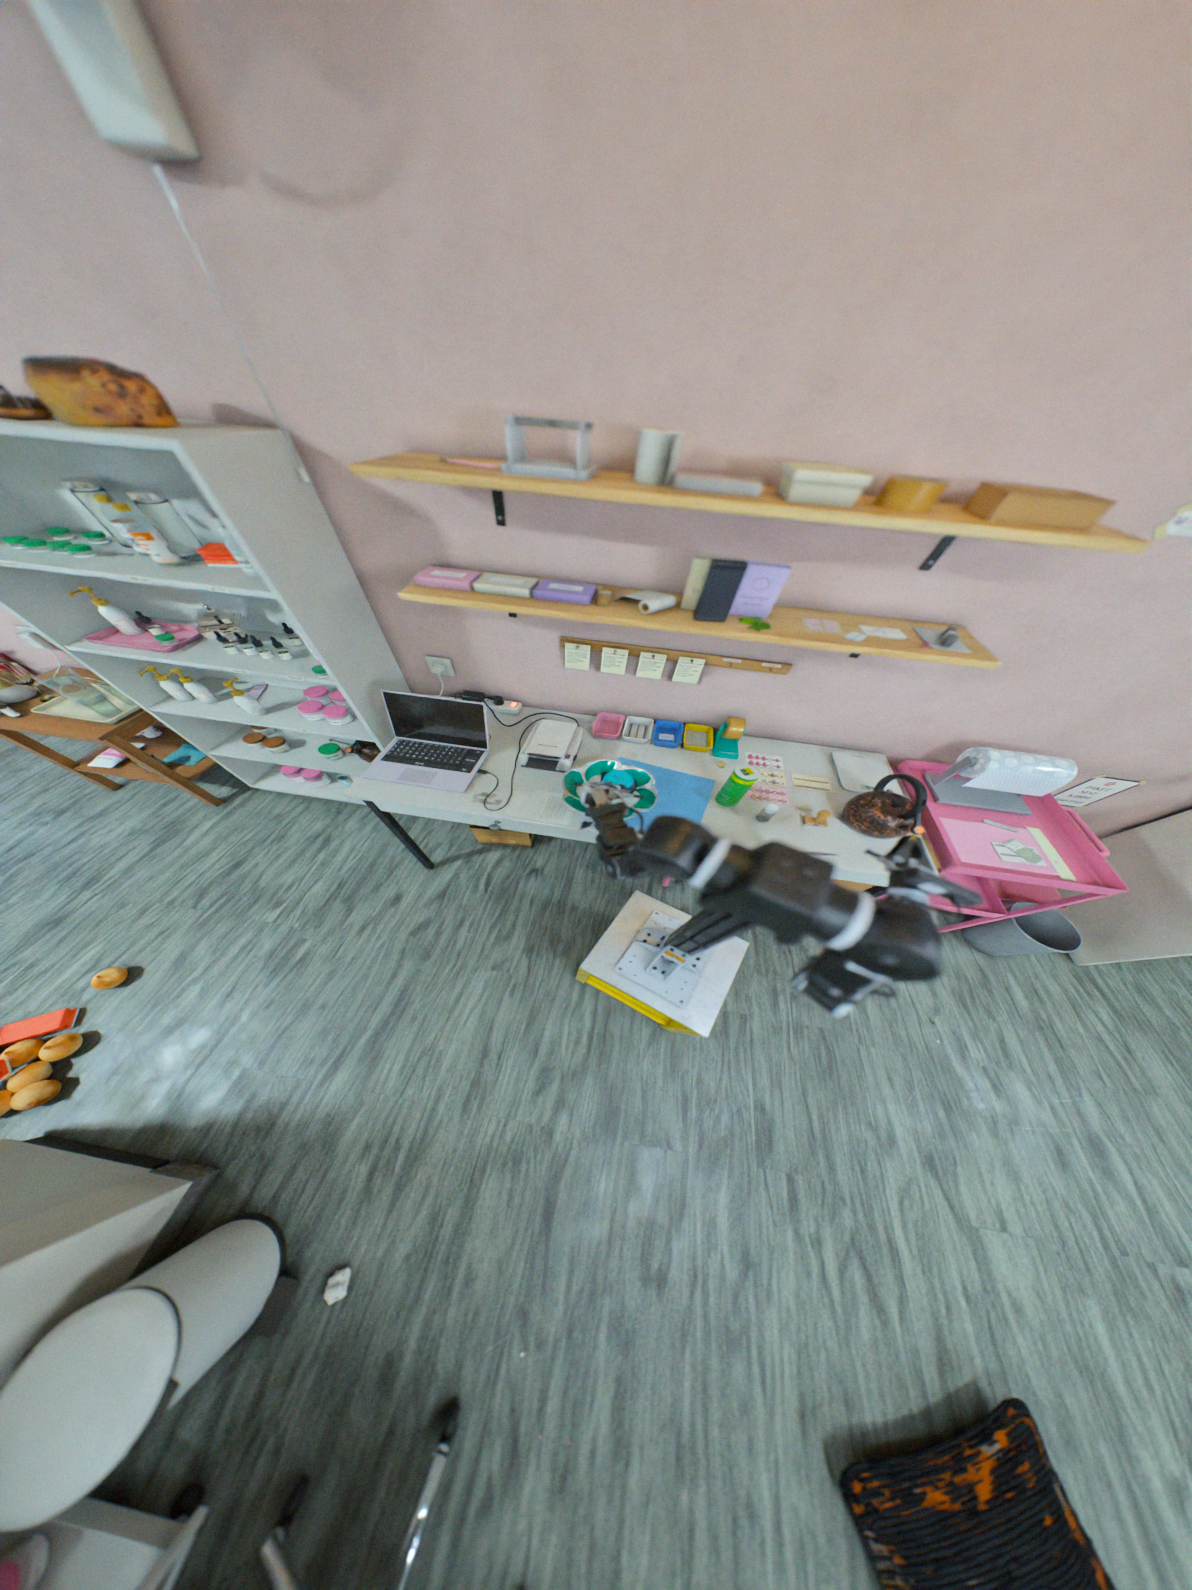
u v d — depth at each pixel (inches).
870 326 23.66
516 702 55.94
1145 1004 59.25
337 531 39.63
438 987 55.34
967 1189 44.11
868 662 43.25
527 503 34.80
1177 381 23.68
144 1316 27.71
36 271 27.02
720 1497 31.05
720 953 44.21
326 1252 38.42
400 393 29.65
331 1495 30.24
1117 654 38.34
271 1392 33.09
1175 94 17.08
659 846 21.94
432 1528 29.60
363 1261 38.16
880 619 38.06
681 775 49.32
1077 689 42.22
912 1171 44.88
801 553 34.90
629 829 32.66
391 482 35.01
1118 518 29.56
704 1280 38.55
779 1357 35.72
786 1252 40.11
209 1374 33.50
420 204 22.38
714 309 24.00
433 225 22.93
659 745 52.58
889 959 19.85
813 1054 52.30
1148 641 36.85
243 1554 28.58
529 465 27.89
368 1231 39.50
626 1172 43.49
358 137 20.89
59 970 54.11
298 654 48.99
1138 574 32.42
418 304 25.66
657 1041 52.32
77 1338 26.80
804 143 19.22
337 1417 32.48
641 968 42.25
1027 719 46.56
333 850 69.72
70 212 24.57
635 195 21.12
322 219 23.34
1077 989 60.23
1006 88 17.49
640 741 52.39
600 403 28.44
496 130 20.14
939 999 58.06
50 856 65.82
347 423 31.77
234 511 30.47
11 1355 27.27
